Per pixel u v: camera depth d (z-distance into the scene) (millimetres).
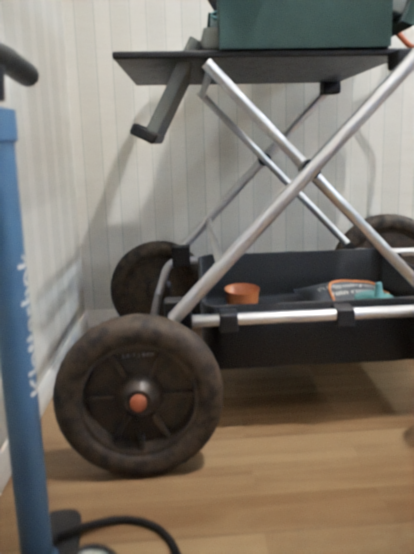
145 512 645
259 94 1233
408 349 813
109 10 1176
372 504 650
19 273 454
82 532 615
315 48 733
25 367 468
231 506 652
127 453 703
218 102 1230
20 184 831
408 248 1183
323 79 1018
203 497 670
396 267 764
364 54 738
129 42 1192
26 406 473
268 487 686
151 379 701
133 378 697
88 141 1225
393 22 788
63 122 1137
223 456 756
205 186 1263
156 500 667
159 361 697
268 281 1152
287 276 1153
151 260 1200
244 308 782
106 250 1274
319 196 1288
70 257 1160
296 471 718
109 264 1281
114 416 714
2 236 441
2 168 433
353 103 1253
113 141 1229
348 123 694
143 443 708
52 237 1013
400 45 1236
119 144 1231
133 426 719
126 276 1198
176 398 716
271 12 708
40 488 493
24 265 461
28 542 494
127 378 700
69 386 674
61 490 690
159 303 1094
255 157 1259
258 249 1301
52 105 1048
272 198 1280
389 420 842
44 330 937
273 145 1138
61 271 1075
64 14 1171
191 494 676
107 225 1263
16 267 452
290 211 1289
